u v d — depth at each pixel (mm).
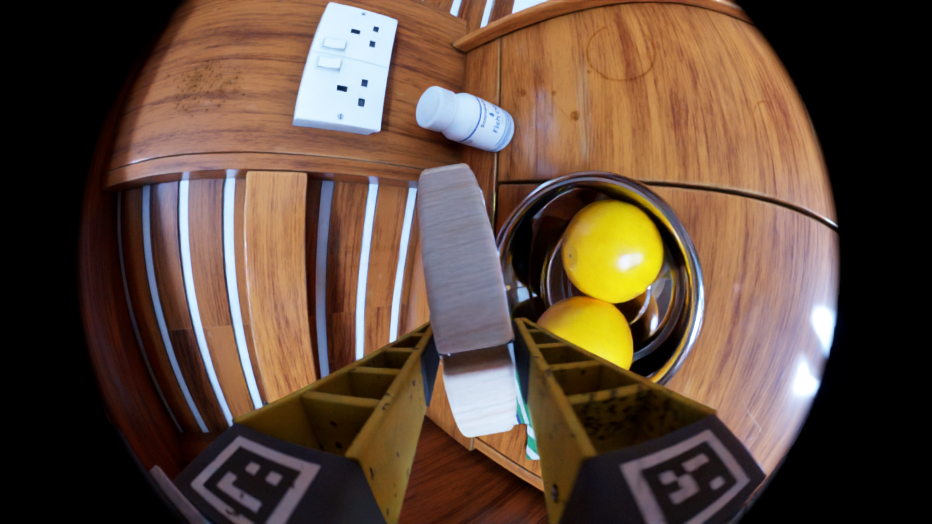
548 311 181
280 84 195
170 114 118
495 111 260
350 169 266
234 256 266
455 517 244
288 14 167
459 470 331
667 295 178
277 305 235
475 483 306
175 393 219
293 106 211
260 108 189
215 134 165
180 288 221
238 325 296
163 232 187
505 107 290
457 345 73
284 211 228
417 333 88
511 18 235
